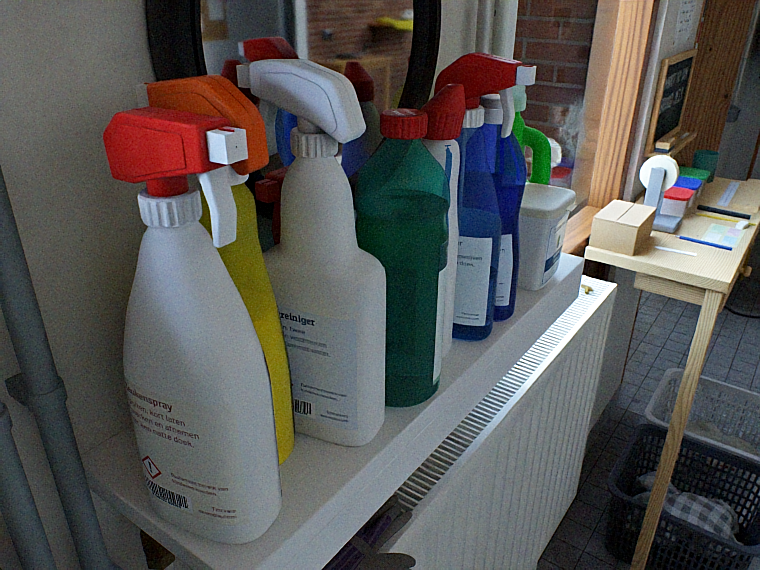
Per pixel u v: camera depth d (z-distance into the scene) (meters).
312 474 0.492
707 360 3.010
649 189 1.648
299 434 0.535
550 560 1.964
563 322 1.337
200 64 0.470
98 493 0.495
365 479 0.506
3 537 0.472
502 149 0.669
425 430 0.579
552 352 1.220
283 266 0.466
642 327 3.292
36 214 0.428
